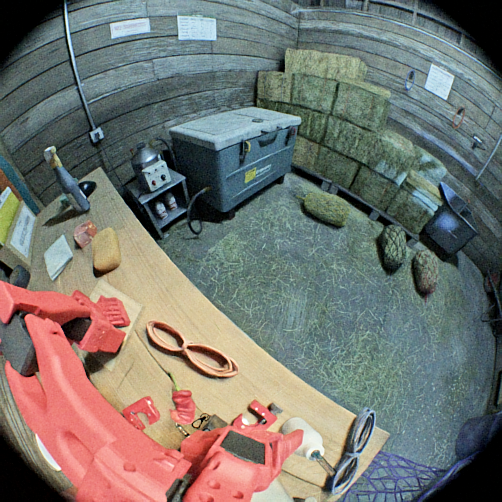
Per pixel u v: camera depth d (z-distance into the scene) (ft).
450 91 1.859
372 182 4.738
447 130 2.991
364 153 4.352
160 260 1.122
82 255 1.123
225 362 0.782
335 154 5.114
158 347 0.801
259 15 2.620
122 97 2.615
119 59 1.815
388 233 4.247
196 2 1.478
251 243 4.733
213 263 4.349
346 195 6.203
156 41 2.004
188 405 0.590
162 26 1.720
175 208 4.862
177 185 5.879
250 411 0.633
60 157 2.293
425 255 3.738
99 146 2.998
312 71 4.252
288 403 0.654
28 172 1.753
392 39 1.974
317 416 0.598
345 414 0.583
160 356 0.773
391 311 3.528
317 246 4.709
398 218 4.716
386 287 3.947
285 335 3.367
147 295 0.973
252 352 0.816
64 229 1.307
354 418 0.559
